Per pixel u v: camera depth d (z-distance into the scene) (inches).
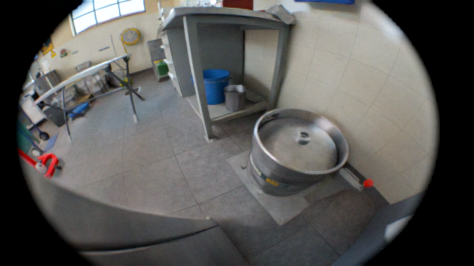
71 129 43.49
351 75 16.72
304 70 25.48
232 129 39.75
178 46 29.12
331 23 13.30
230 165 29.83
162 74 77.12
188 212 21.50
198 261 3.38
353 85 17.34
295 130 21.18
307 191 23.37
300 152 17.64
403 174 11.01
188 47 17.49
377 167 16.91
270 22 18.43
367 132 18.04
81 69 60.85
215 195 24.55
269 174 18.13
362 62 13.48
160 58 67.16
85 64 61.40
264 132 21.57
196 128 40.54
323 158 16.67
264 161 17.33
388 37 6.64
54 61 43.64
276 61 27.91
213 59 36.93
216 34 30.69
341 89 20.03
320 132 20.99
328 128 21.00
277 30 24.30
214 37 31.25
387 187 14.33
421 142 7.60
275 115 42.81
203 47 32.48
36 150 24.28
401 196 10.52
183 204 22.81
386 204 13.78
